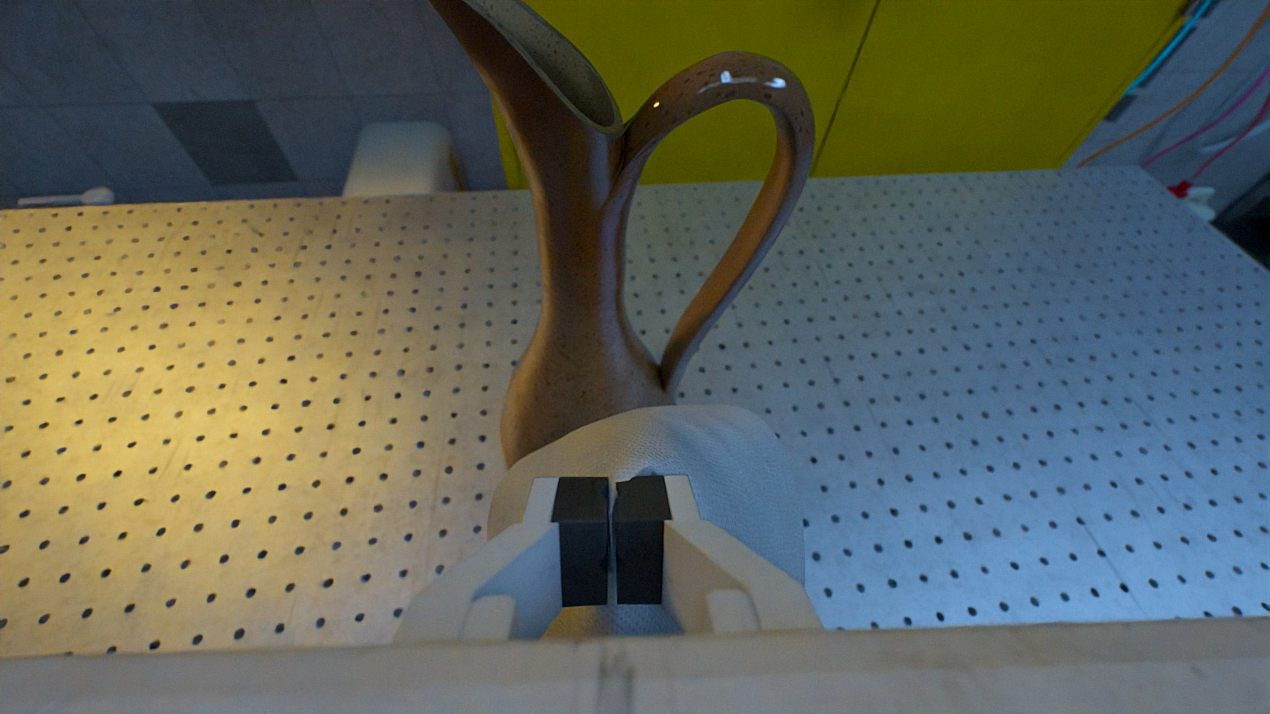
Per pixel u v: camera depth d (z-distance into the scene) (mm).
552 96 140
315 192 1141
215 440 398
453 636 59
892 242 584
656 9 531
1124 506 403
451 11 131
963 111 696
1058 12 604
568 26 530
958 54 627
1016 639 50
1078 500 405
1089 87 698
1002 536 384
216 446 395
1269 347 515
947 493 403
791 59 598
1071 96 705
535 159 158
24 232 524
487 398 433
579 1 513
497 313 491
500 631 59
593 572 85
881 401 452
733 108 637
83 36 843
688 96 156
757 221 209
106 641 315
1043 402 460
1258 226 1739
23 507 361
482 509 376
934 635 51
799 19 562
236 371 437
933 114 692
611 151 160
